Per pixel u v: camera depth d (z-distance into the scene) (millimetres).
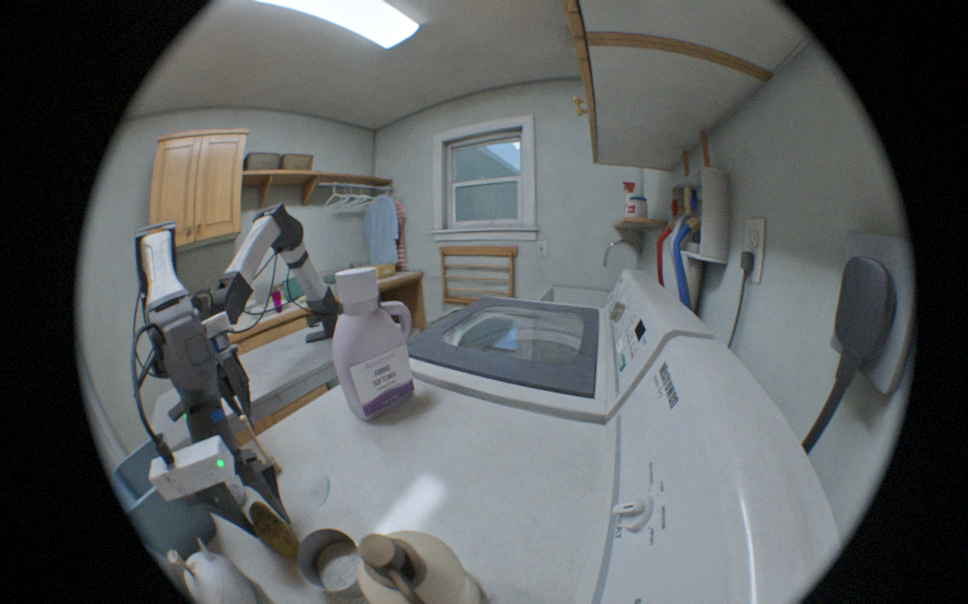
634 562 98
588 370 512
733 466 85
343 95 1095
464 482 266
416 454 307
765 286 229
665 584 57
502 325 982
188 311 116
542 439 340
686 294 434
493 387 479
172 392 219
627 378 373
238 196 757
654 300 447
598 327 787
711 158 362
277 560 88
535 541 183
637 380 340
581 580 127
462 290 1960
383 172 1983
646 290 535
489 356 588
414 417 386
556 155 1404
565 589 121
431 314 2219
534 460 301
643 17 98
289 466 230
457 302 2041
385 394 380
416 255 2095
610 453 280
